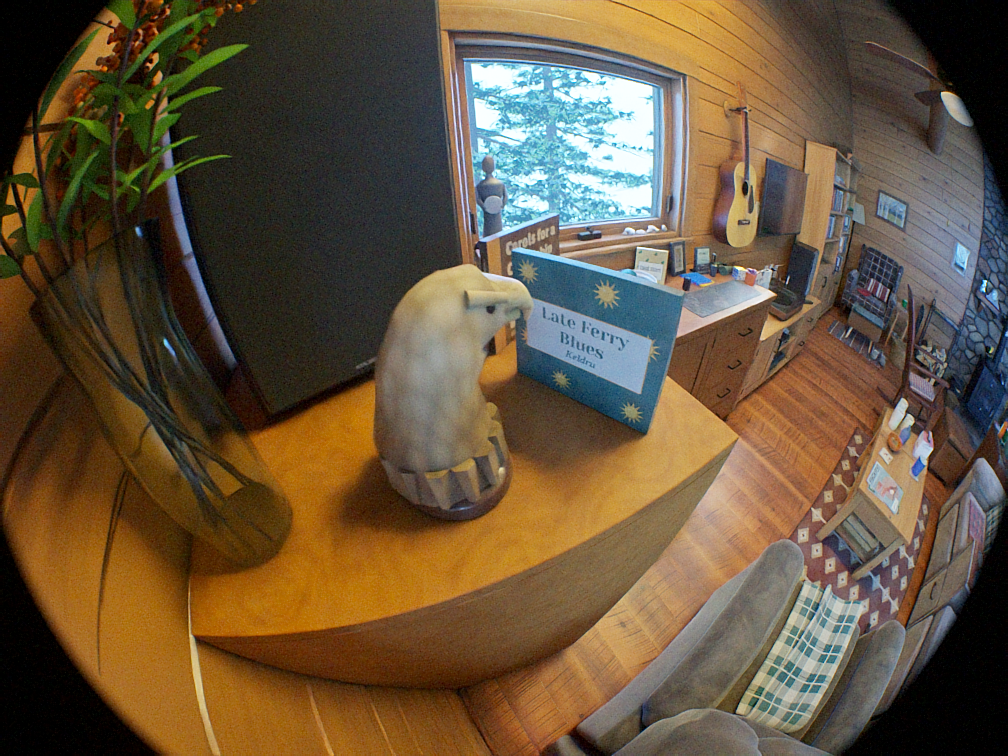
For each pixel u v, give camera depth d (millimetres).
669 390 305
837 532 939
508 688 846
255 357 252
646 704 444
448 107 854
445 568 184
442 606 171
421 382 171
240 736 63
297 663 175
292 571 172
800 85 1301
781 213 1748
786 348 2178
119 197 140
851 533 867
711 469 250
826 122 1652
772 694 328
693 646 610
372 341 326
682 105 1141
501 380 337
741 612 547
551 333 288
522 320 305
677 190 1410
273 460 257
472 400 196
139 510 128
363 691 301
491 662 463
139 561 102
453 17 670
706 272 1550
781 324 1744
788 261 2292
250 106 158
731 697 400
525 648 474
